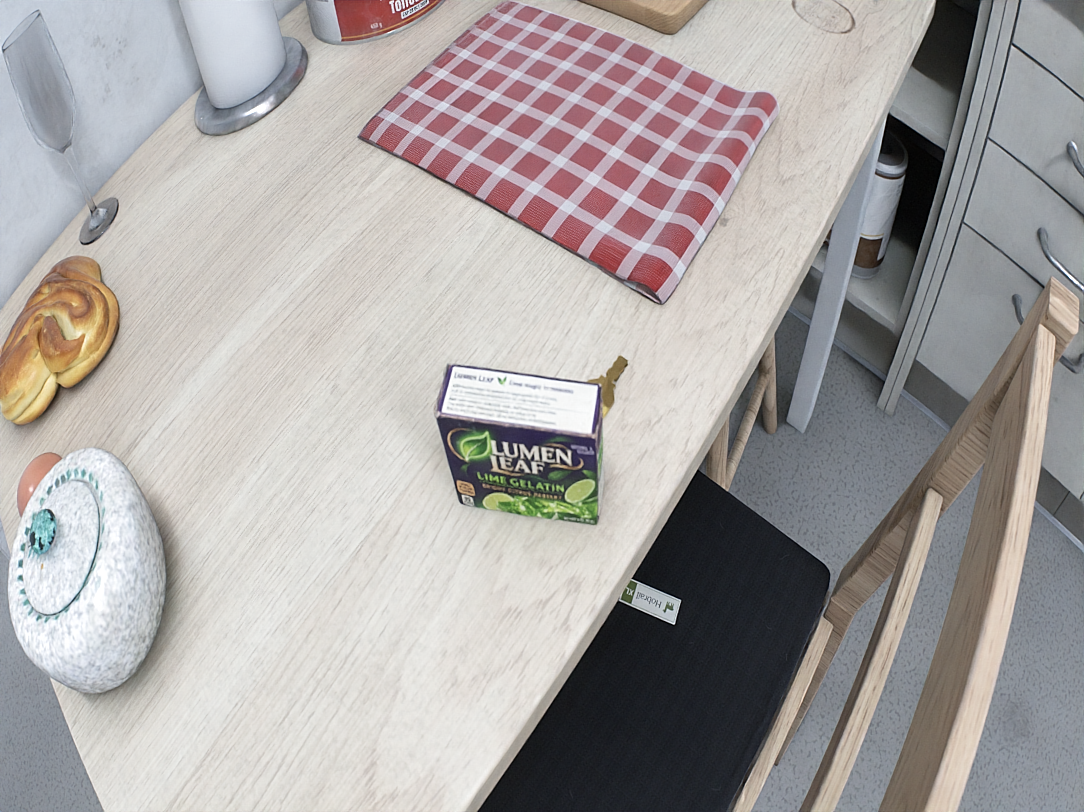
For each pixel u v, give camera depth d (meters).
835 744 0.403
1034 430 0.292
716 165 0.516
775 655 0.627
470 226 0.525
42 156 0.566
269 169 0.598
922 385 1.246
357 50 0.686
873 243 1.165
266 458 0.440
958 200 0.912
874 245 1.168
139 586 0.339
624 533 0.393
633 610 0.666
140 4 0.598
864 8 0.672
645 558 0.691
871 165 0.857
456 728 0.348
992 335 0.983
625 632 0.656
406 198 0.550
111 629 0.318
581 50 0.627
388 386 0.459
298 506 0.420
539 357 0.459
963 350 1.051
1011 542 0.266
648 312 0.469
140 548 0.344
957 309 1.020
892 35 0.643
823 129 0.557
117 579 0.323
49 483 0.351
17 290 0.583
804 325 1.406
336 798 0.332
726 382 0.436
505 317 0.478
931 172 1.381
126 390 0.485
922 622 1.069
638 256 0.482
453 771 0.337
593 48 0.626
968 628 0.273
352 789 0.334
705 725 0.604
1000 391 0.376
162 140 0.664
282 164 0.598
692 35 0.641
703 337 0.455
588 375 0.448
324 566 0.399
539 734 0.616
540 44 0.638
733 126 0.544
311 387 0.465
